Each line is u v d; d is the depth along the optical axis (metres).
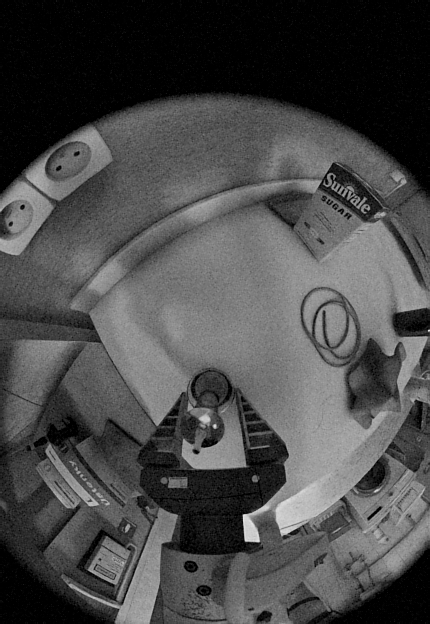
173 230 0.189
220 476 0.101
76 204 0.057
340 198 0.075
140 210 0.126
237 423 0.243
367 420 0.225
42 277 0.099
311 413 0.238
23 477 0.212
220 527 0.066
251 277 0.217
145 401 0.243
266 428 0.146
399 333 0.198
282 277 0.215
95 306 0.228
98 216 0.094
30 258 0.062
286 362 0.230
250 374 0.234
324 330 0.218
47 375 0.263
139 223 0.148
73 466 0.223
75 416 0.299
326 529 0.677
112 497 0.229
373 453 0.369
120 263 0.187
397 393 0.188
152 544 0.520
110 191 0.071
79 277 0.158
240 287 0.220
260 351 0.230
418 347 0.208
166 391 0.240
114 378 0.283
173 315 0.227
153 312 0.228
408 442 0.768
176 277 0.220
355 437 0.242
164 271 0.219
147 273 0.220
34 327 0.116
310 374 0.231
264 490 0.088
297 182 0.139
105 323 0.231
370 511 0.467
